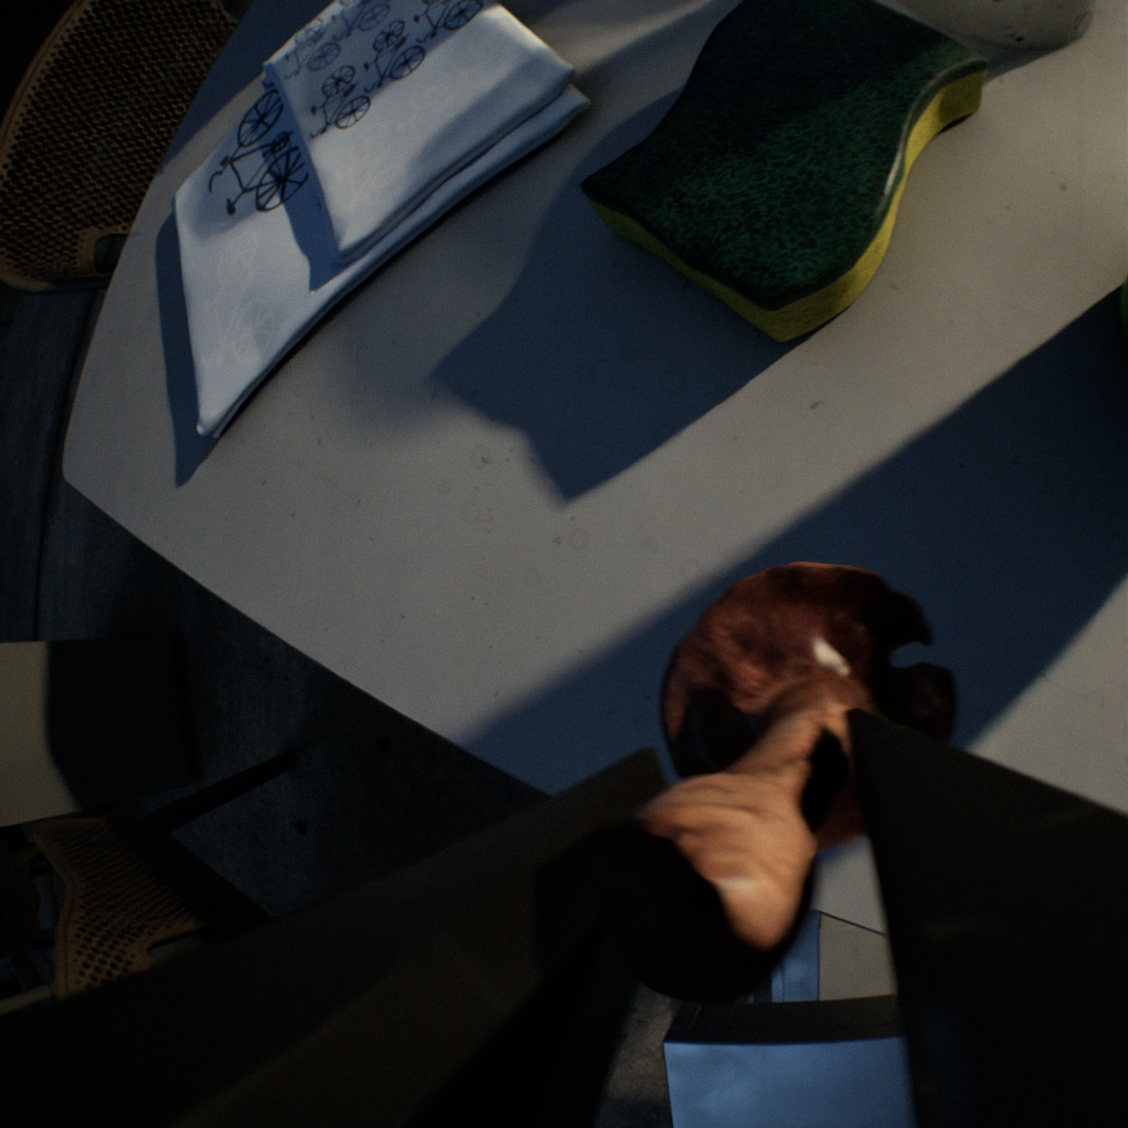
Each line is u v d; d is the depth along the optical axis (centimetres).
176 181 28.1
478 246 18.9
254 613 22.6
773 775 5.1
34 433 197.2
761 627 7.8
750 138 13.0
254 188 23.2
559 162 17.9
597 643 17.2
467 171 18.0
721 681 7.9
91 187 199.4
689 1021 35.9
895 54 11.3
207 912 65.2
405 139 18.6
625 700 16.8
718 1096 32.3
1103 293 11.7
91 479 29.5
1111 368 11.8
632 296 16.9
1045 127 11.8
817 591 7.6
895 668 7.8
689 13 16.1
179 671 139.9
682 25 16.2
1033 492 12.8
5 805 85.7
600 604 17.2
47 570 182.9
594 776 6.2
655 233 14.0
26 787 91.5
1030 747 12.7
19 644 95.3
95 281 46.5
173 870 72.0
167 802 145.0
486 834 5.1
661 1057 90.6
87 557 165.3
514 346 18.3
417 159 18.1
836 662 7.5
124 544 153.4
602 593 17.1
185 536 24.7
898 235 14.0
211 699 134.0
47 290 45.6
